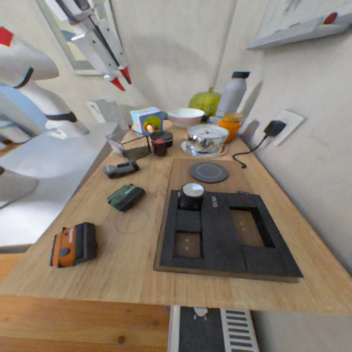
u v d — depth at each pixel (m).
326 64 0.213
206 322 0.311
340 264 0.165
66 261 0.141
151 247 0.179
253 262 0.137
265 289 0.146
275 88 0.327
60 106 0.544
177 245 0.168
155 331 0.580
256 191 0.261
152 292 0.143
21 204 0.339
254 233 0.181
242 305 0.136
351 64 0.181
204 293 0.143
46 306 0.638
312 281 0.152
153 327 0.589
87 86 0.982
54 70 0.488
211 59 0.813
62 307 0.636
